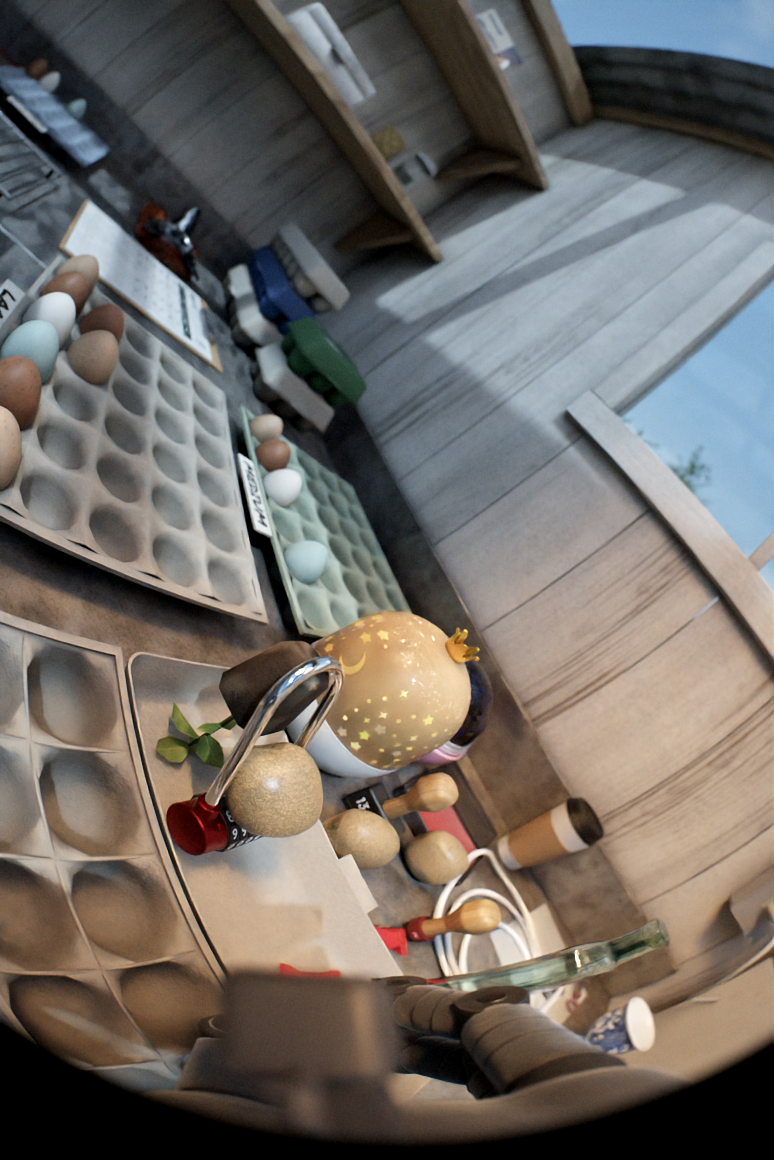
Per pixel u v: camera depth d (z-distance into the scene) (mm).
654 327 640
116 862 92
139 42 551
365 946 131
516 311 804
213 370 593
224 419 459
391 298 1011
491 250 927
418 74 850
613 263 744
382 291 1044
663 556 484
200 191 867
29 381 186
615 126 973
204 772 186
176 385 412
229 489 386
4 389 174
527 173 948
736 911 169
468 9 579
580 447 615
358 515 668
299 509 525
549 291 789
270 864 165
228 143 816
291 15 533
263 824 137
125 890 90
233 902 126
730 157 719
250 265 893
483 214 1016
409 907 200
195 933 80
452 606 576
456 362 814
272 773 151
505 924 227
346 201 1034
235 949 98
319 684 173
